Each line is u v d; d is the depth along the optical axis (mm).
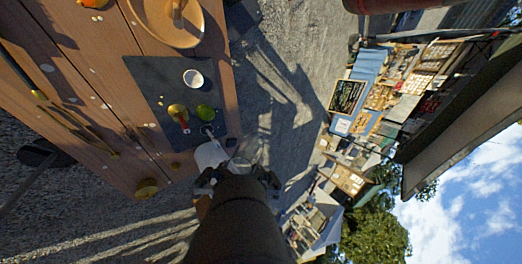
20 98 234
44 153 698
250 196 119
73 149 305
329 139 3859
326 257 22594
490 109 1379
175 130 427
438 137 2111
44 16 215
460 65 3021
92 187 925
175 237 1764
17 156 639
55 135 278
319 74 2302
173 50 341
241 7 1010
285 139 2611
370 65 2493
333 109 3274
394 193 23645
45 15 216
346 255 15952
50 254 945
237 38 1096
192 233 1978
